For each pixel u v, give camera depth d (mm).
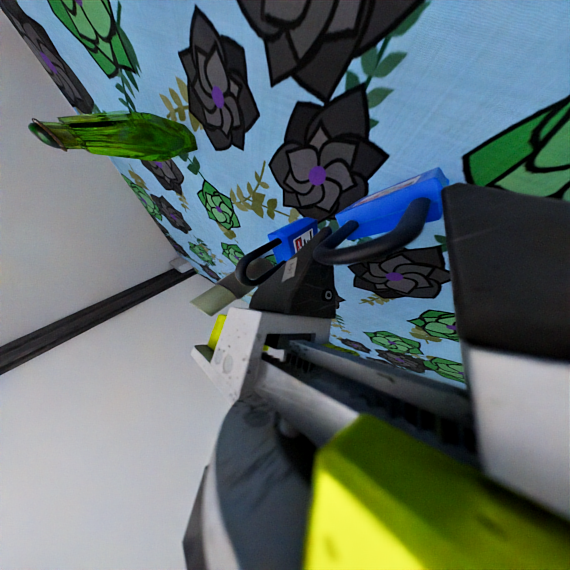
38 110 161
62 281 281
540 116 54
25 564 192
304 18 61
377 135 76
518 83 51
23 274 238
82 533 211
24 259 228
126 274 363
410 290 137
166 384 323
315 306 64
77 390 291
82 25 103
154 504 236
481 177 70
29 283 250
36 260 237
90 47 112
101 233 273
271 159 110
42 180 192
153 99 119
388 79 63
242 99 91
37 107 160
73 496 226
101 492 232
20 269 232
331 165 95
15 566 190
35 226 213
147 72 106
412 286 133
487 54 50
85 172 212
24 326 286
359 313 208
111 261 318
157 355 350
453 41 51
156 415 293
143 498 237
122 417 282
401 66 59
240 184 140
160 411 297
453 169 72
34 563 193
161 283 420
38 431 254
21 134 163
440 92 59
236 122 102
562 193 63
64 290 293
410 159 77
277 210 142
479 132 62
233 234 211
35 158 179
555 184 62
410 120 68
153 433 278
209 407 315
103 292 352
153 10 81
